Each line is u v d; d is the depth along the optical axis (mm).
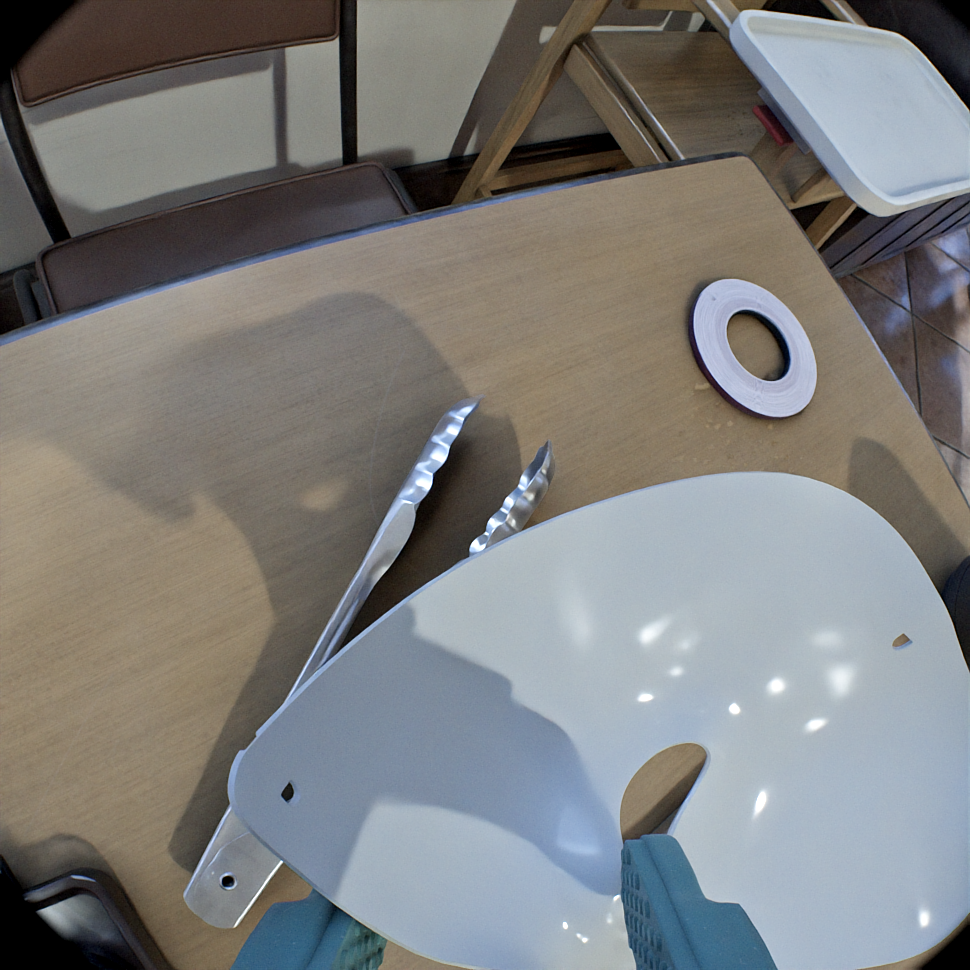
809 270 425
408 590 257
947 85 685
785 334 380
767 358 378
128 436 237
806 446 365
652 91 728
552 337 325
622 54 736
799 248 429
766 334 385
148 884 190
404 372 289
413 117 945
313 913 78
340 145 922
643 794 263
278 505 250
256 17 450
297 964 67
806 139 507
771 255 414
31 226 723
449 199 1192
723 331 361
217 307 267
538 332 323
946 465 413
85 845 187
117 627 215
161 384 248
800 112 499
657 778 268
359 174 623
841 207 868
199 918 192
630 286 357
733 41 522
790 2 875
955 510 401
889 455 392
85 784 194
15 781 185
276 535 246
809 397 371
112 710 206
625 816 257
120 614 217
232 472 248
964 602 331
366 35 745
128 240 515
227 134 782
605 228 365
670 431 332
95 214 776
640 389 334
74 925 171
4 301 789
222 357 261
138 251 514
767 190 440
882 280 1712
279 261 285
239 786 68
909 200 505
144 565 225
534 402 308
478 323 312
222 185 867
